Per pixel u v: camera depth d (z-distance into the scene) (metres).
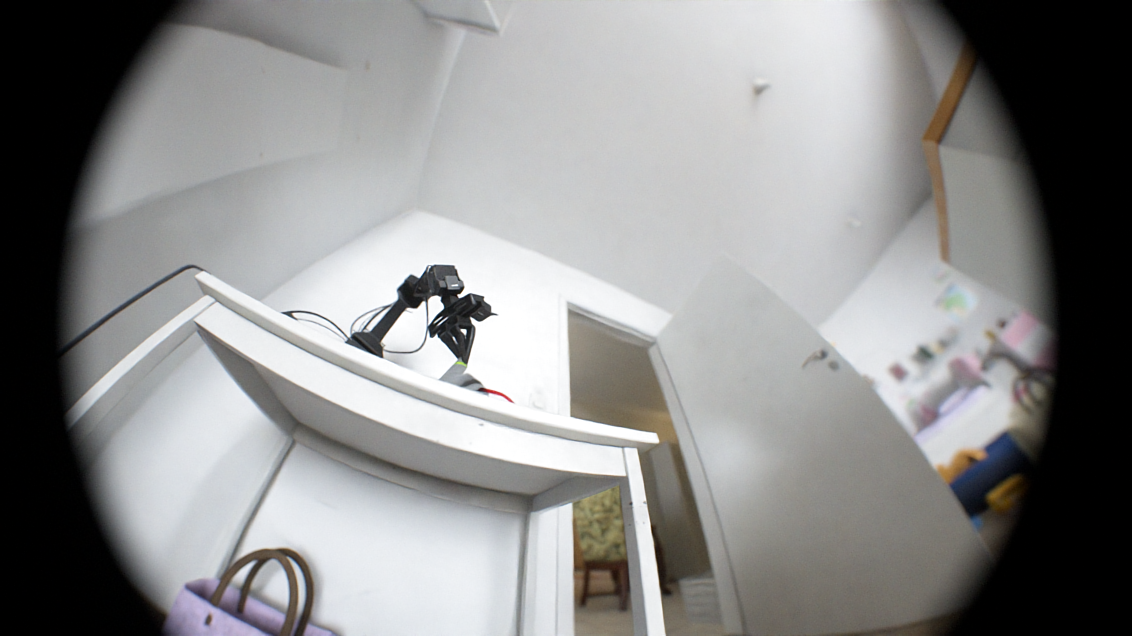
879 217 1.540
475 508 0.597
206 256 0.343
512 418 0.307
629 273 2.387
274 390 0.344
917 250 1.316
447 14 0.657
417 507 0.523
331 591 0.251
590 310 1.857
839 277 2.189
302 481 0.394
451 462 0.456
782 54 0.885
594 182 1.842
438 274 0.465
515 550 0.541
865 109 0.889
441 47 0.957
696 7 0.819
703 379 1.356
